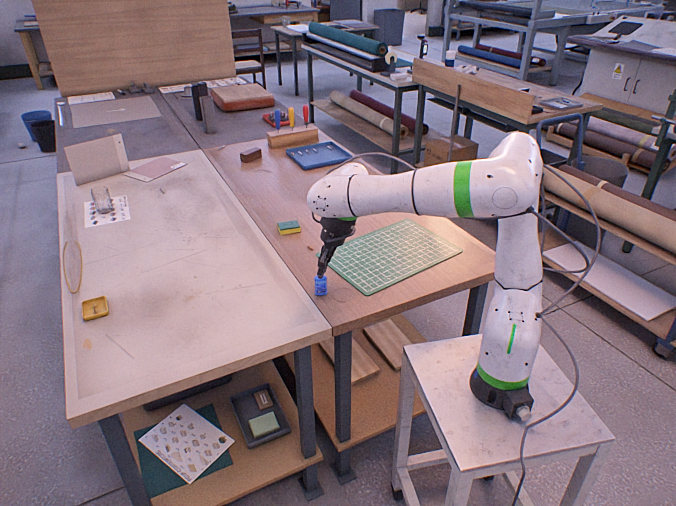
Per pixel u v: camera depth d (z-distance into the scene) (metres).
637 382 2.325
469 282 1.606
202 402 1.966
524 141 1.121
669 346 2.349
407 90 3.914
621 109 5.000
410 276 1.619
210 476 1.696
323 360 2.157
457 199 1.028
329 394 1.996
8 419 2.169
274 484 1.901
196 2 3.604
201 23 3.686
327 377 2.074
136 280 1.610
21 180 4.327
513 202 0.984
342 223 1.348
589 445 1.183
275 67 8.078
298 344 1.379
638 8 7.202
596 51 5.188
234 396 1.963
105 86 3.598
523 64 6.546
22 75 7.526
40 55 7.508
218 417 1.904
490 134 5.262
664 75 4.642
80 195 2.149
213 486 1.665
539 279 1.288
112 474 1.942
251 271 1.649
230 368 1.305
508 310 1.212
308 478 1.819
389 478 1.919
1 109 6.146
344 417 1.735
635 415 2.165
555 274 3.071
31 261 3.234
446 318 2.722
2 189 4.173
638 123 4.551
